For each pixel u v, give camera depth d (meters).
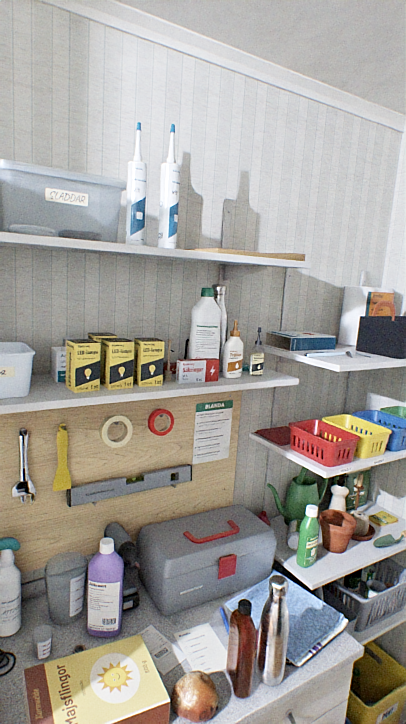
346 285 1.780
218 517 1.488
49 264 1.176
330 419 1.601
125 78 1.188
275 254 1.250
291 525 1.625
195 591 1.307
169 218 1.163
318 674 1.122
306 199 1.589
